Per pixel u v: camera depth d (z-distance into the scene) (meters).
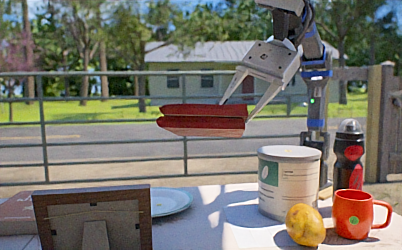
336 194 0.695
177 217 0.813
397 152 3.574
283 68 0.633
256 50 0.677
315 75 0.956
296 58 0.643
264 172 0.795
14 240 0.700
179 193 0.944
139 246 0.597
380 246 0.642
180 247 0.658
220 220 0.789
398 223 0.750
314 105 0.988
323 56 0.911
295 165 0.750
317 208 0.800
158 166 4.500
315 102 0.987
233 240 0.684
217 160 4.817
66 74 3.025
